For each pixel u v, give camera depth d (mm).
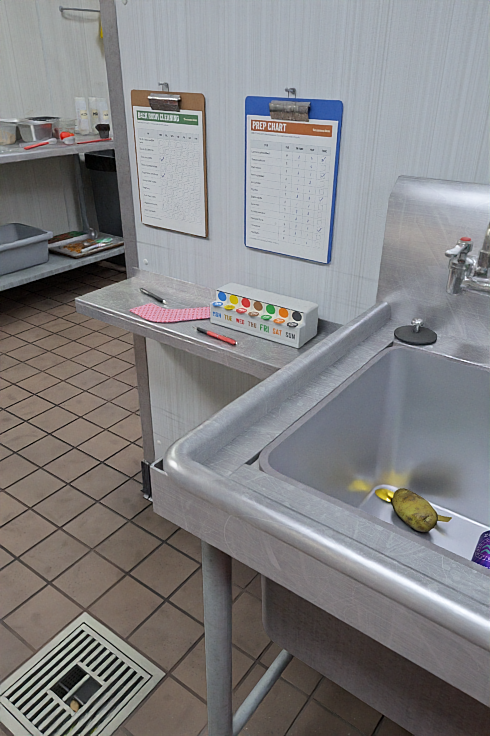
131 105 1410
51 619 1592
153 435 1895
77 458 2218
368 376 981
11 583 1699
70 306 3563
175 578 1714
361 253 1200
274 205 1272
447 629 519
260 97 1196
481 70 952
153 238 1548
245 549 654
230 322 1332
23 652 1507
